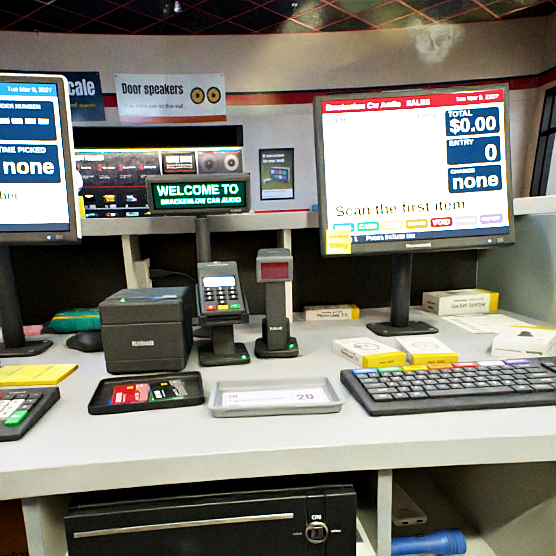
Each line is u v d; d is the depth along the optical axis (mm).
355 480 750
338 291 1448
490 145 1064
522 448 616
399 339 992
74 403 773
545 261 1180
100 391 807
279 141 7801
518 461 620
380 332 1118
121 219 1178
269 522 626
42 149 989
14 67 7322
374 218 1043
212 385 772
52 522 656
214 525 622
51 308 1400
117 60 7378
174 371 914
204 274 975
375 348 928
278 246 1356
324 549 642
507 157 1066
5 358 1055
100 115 7529
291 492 631
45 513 633
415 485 1164
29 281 1385
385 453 605
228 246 1406
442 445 608
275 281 935
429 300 1356
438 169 1056
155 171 7501
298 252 1422
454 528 937
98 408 716
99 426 681
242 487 643
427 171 1054
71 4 6374
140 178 7511
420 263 1452
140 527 613
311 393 754
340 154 1045
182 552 628
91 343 1061
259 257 919
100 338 1075
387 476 636
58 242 994
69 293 1396
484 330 1128
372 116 1053
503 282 1344
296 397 740
